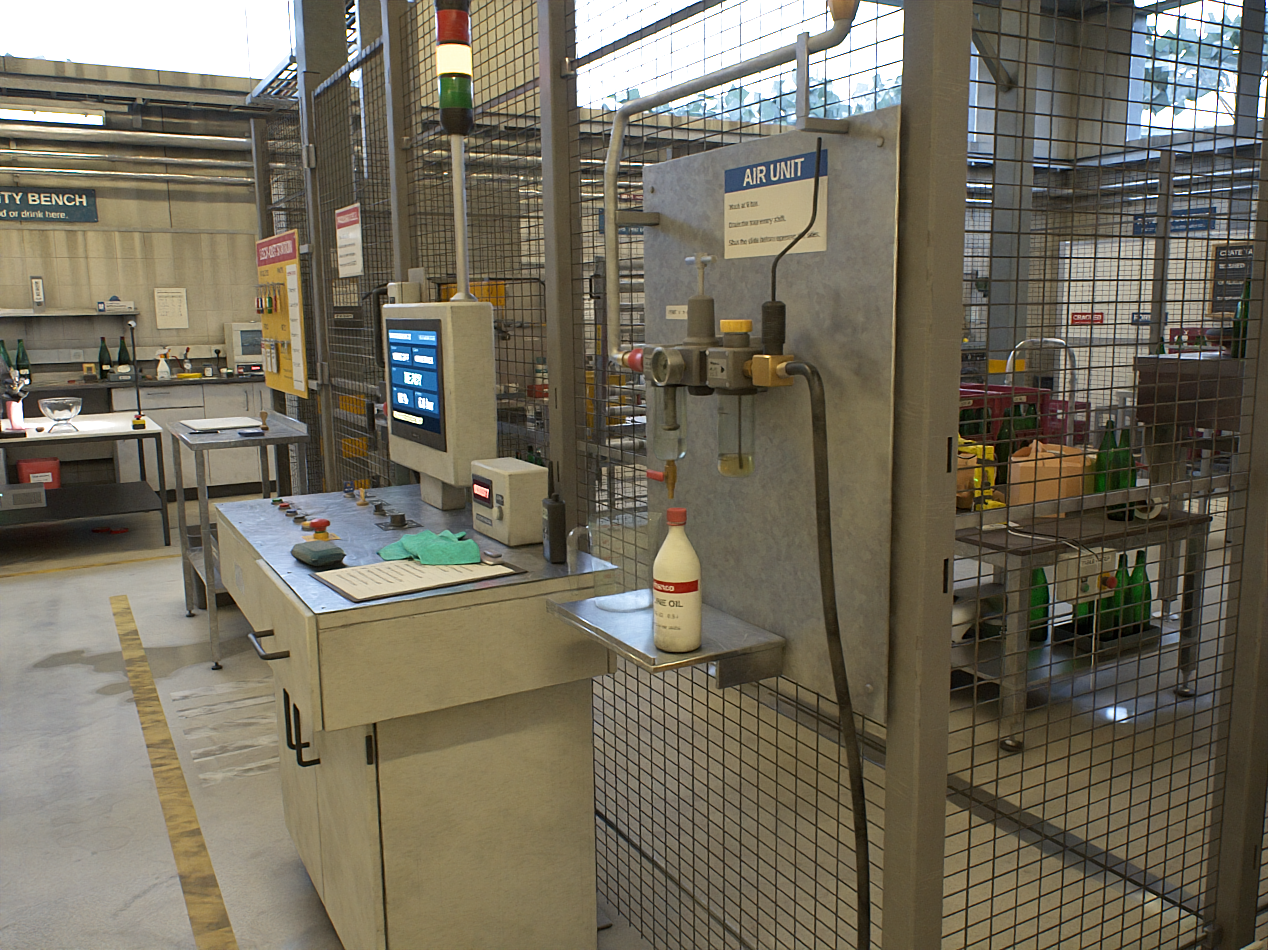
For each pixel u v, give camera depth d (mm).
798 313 1456
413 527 2275
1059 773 3120
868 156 1307
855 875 2580
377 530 2251
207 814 2941
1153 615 4637
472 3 9034
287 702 2236
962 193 1264
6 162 7526
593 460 5688
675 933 2353
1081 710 3597
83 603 5104
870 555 1371
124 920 2433
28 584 5478
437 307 2278
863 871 1447
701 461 1708
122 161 7789
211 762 3281
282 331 4463
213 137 8035
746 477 1601
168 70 7958
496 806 1972
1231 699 1740
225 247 8316
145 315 8097
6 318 7650
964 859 2647
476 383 2275
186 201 8135
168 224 8094
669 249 1734
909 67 1253
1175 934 2322
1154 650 3573
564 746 2028
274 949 2315
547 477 2090
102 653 4348
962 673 3971
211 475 7865
